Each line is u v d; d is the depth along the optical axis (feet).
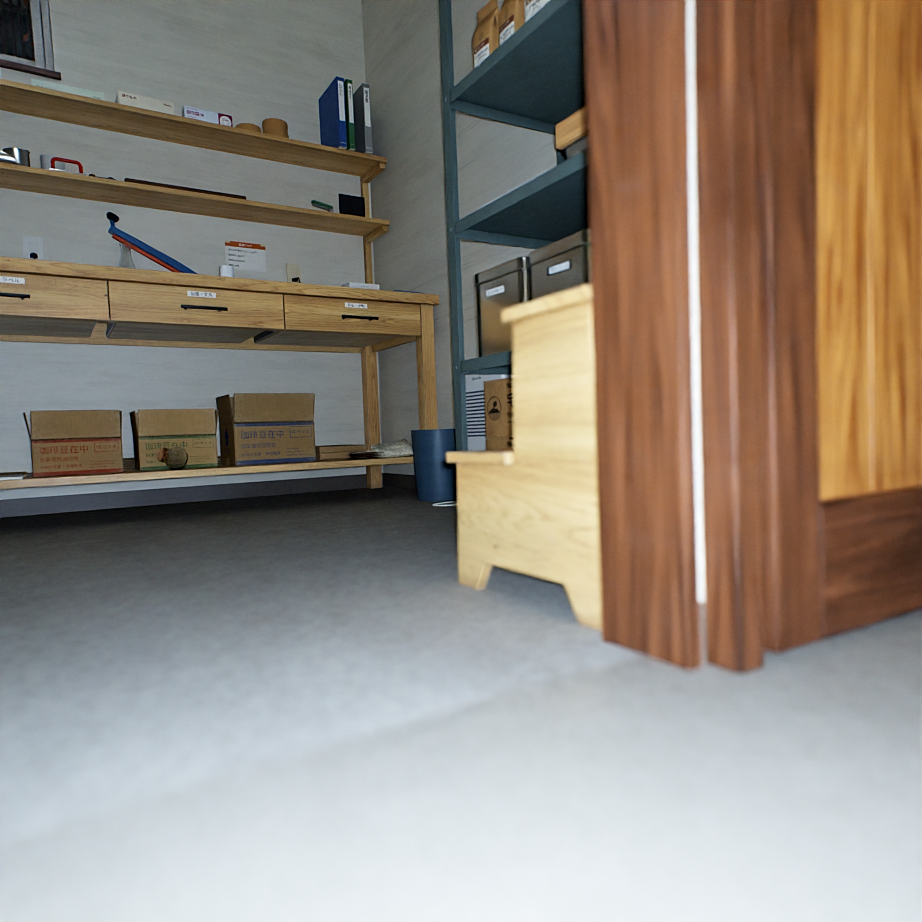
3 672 2.723
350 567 4.551
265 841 1.507
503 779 1.725
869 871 1.345
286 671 2.579
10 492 8.863
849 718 2.013
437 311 9.680
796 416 2.514
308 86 10.809
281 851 1.468
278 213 9.910
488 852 1.434
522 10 5.770
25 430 8.934
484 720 2.075
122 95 8.836
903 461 2.963
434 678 2.442
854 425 2.767
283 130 9.944
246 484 10.385
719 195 2.341
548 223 6.438
